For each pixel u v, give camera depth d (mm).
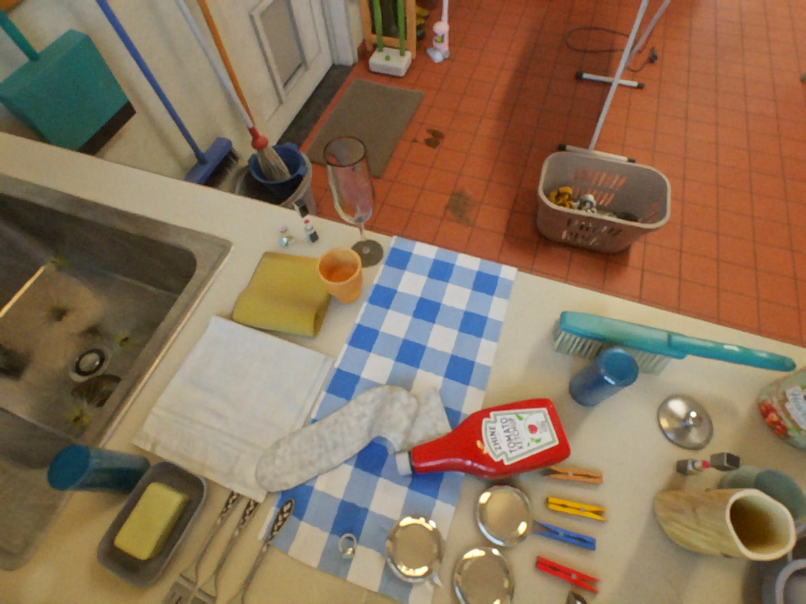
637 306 606
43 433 738
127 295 920
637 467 501
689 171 1935
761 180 1895
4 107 889
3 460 525
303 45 2053
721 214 1808
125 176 766
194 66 1330
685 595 440
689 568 451
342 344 590
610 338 520
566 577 443
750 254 1704
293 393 556
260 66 1826
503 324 598
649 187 1640
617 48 2416
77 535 484
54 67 886
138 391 563
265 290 619
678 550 459
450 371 566
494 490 484
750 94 2185
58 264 776
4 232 871
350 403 540
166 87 1254
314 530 478
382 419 500
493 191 1910
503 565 449
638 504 482
